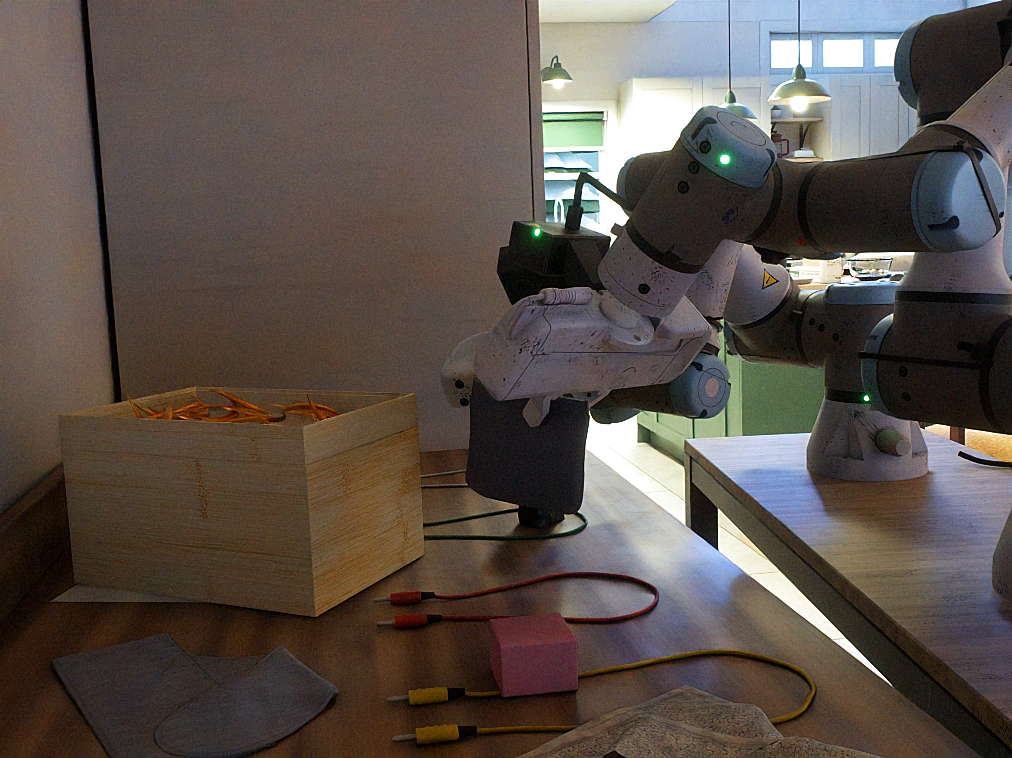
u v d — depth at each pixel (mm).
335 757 601
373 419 896
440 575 921
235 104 1429
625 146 7390
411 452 954
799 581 940
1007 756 581
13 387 999
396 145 1471
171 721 645
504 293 1521
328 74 1445
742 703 616
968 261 813
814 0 7620
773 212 718
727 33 7548
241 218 1449
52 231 1177
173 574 882
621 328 776
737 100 7277
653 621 792
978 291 804
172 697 680
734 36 7559
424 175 1483
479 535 1029
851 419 1142
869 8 7695
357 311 1490
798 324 1190
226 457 842
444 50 1466
